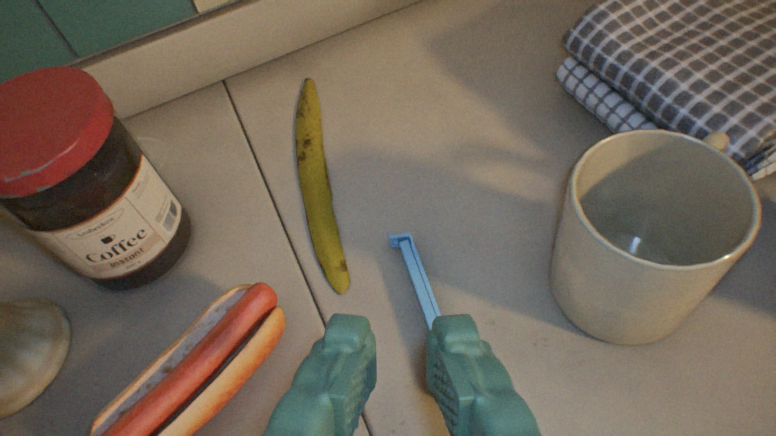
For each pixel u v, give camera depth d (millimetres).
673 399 291
